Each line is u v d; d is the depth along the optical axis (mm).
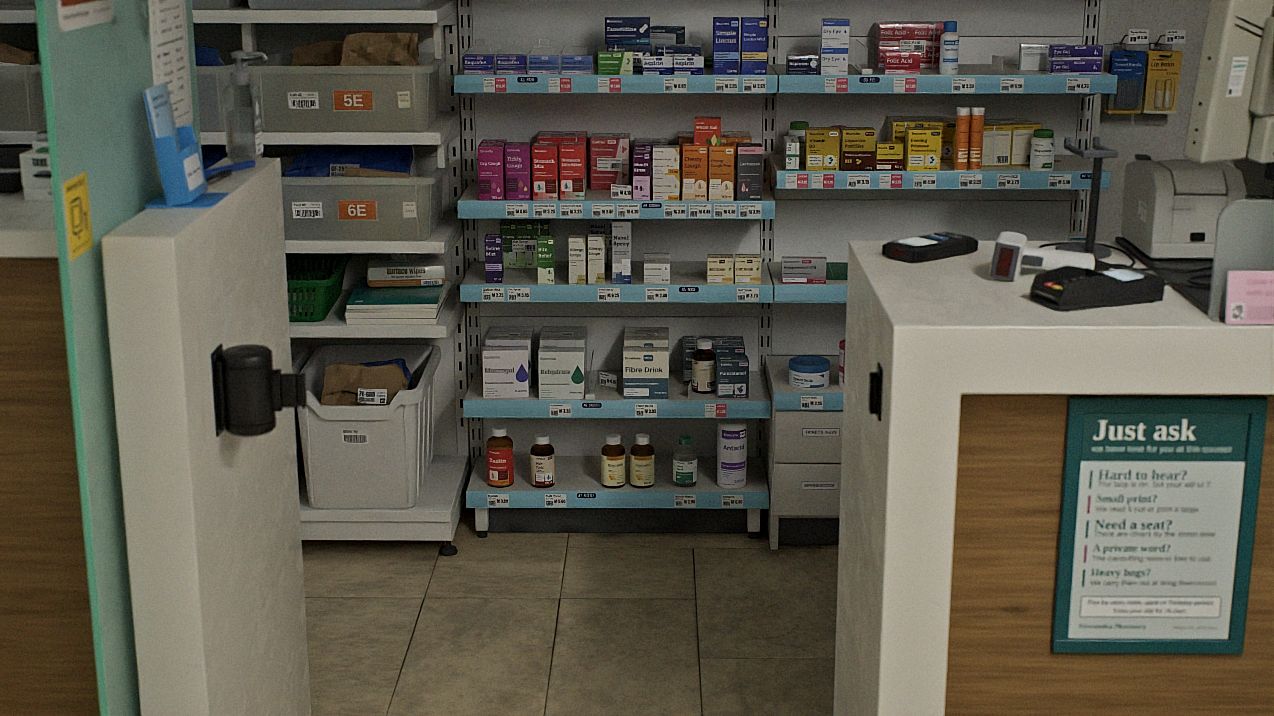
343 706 3409
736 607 3869
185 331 2425
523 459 4454
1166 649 2633
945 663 2591
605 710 3392
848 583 3019
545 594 3941
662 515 4290
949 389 2477
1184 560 2601
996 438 2559
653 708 3400
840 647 3147
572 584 3996
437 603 3892
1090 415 2543
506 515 4295
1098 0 4160
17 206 2588
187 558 2488
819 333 4391
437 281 4186
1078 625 2631
